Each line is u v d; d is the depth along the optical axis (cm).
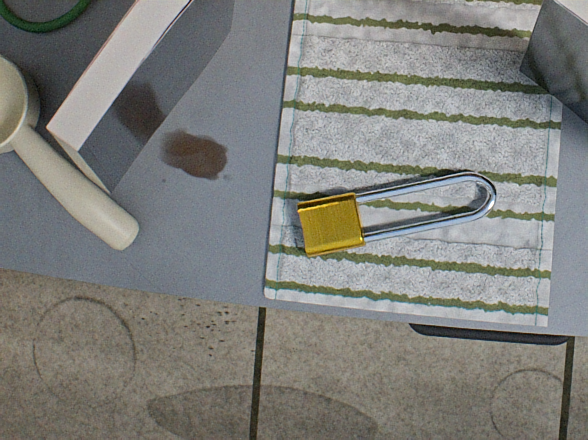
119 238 72.5
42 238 75.3
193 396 150.9
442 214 75.1
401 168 75.9
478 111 76.6
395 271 74.3
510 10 78.2
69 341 152.6
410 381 151.3
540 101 76.7
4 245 75.2
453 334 80.5
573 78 68.1
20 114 77.0
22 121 73.0
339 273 74.3
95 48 78.5
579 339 152.4
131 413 150.2
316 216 73.5
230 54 78.2
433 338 152.7
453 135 76.3
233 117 77.2
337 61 77.6
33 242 75.2
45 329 153.0
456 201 75.3
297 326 153.2
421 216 75.1
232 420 150.1
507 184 75.5
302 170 75.9
